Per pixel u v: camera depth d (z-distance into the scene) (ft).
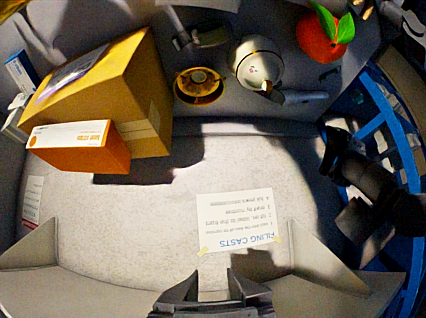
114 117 0.615
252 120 1.493
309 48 0.545
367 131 0.879
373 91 0.710
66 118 0.545
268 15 0.570
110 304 0.542
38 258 0.592
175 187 1.252
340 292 0.404
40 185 1.102
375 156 1.119
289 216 1.191
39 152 0.525
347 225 0.481
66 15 0.356
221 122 1.456
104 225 1.065
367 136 0.919
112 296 0.650
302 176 1.353
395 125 0.538
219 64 0.935
